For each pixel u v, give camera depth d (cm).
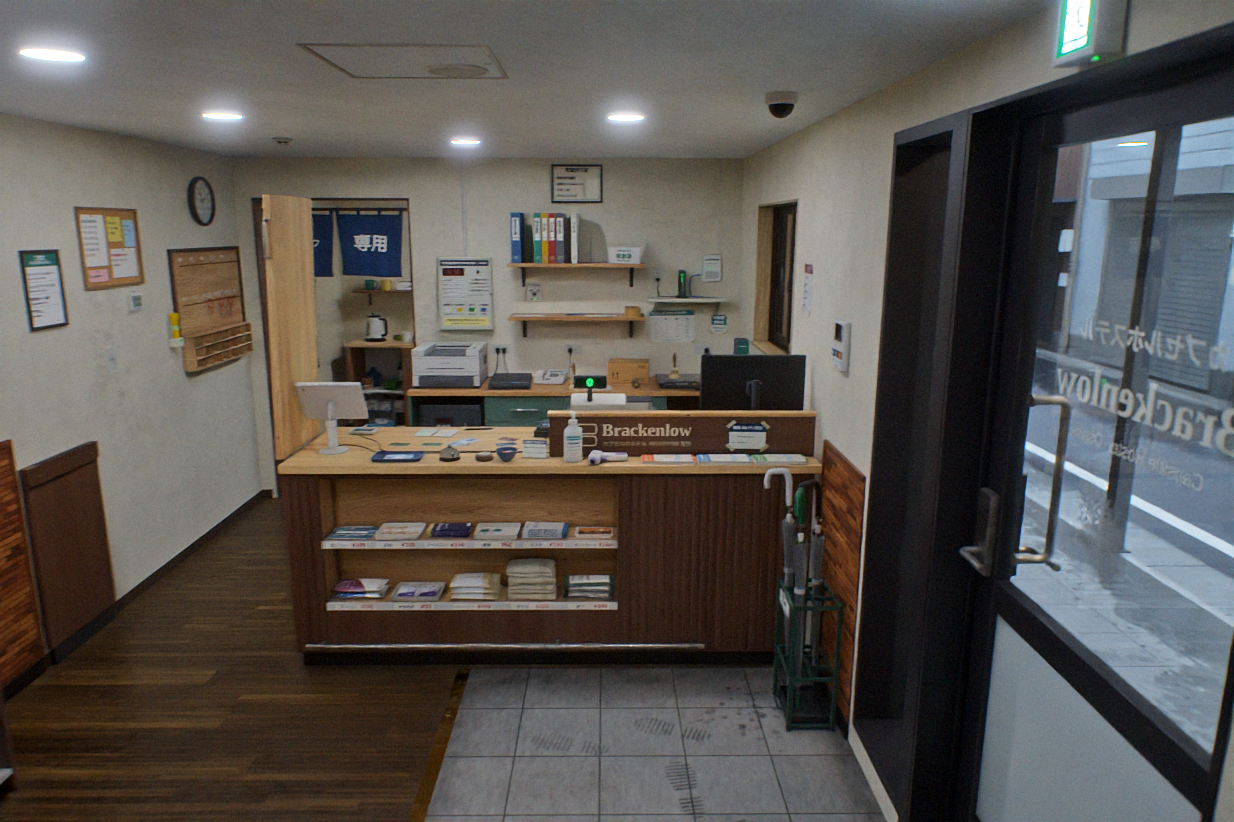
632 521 338.3
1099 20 140.9
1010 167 201.6
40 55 216.6
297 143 443.1
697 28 186.0
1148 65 140.0
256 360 553.9
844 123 307.8
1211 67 134.8
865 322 283.0
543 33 191.1
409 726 311.4
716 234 539.6
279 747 298.7
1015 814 206.3
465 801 270.2
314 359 368.0
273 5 167.6
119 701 327.4
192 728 309.8
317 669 351.4
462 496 353.0
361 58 219.3
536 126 366.3
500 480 351.7
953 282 209.7
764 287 486.2
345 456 342.1
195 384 479.3
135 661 357.5
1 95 283.4
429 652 354.1
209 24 183.4
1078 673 176.0
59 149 359.7
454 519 355.2
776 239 479.4
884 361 265.5
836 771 285.6
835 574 316.9
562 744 300.1
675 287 546.6
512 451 335.6
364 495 352.5
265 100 293.1
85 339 377.8
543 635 348.6
